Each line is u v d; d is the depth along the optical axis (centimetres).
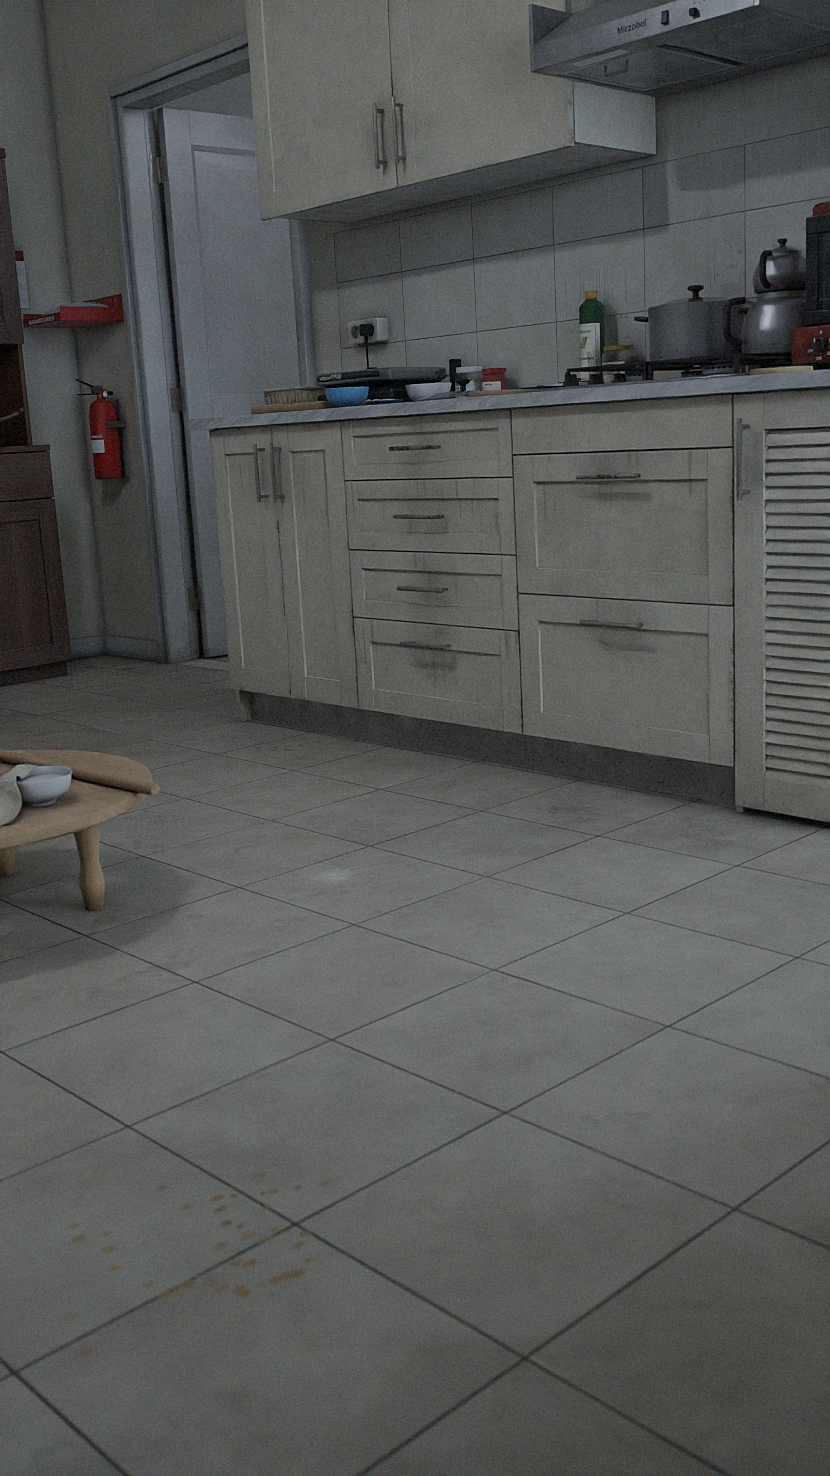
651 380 293.5
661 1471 111.8
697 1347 126.7
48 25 527.1
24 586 510.8
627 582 305.6
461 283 401.0
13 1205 157.1
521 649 332.3
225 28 454.2
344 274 435.5
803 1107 169.6
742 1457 112.8
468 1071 184.2
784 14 276.3
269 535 394.2
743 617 285.7
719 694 293.6
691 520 291.4
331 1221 150.6
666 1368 124.1
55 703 473.0
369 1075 184.6
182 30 470.2
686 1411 118.5
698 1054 185.4
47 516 512.8
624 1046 189.0
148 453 529.1
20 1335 133.7
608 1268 139.4
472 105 344.1
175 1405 122.7
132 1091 183.6
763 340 304.7
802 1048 185.5
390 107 363.0
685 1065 182.5
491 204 387.4
